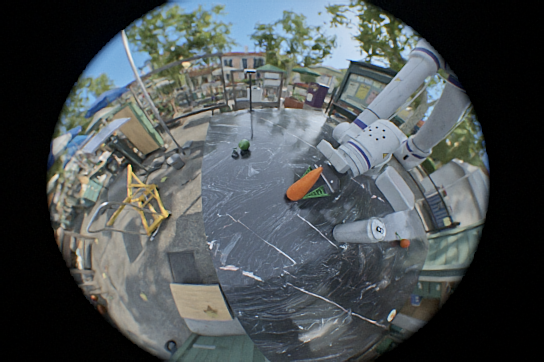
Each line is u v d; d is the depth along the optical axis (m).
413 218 0.267
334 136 0.347
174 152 1.465
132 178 1.145
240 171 0.374
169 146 1.692
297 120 0.686
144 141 1.195
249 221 0.278
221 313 0.350
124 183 0.463
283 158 0.425
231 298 0.145
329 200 0.329
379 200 0.337
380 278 0.143
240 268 0.201
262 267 0.208
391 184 0.296
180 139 1.833
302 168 0.402
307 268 0.206
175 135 1.959
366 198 0.340
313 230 0.270
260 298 0.153
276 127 0.583
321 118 0.804
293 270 0.204
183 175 1.284
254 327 0.089
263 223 0.278
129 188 0.463
